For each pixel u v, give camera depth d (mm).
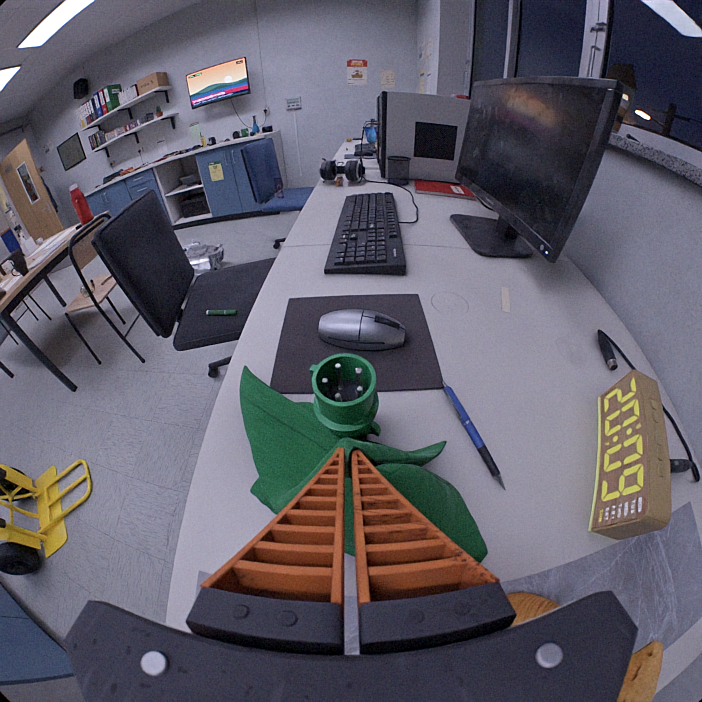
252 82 1911
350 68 1854
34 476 766
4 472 526
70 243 749
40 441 914
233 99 2034
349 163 830
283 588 61
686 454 194
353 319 336
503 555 181
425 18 1179
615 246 392
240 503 224
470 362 332
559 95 236
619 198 349
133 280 615
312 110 2217
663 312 288
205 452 258
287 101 2104
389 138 802
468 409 288
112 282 1140
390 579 61
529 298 423
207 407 1143
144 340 1458
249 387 267
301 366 332
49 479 777
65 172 2157
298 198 1671
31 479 706
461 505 210
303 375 323
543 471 230
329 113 2249
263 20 1364
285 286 452
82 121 1556
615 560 146
